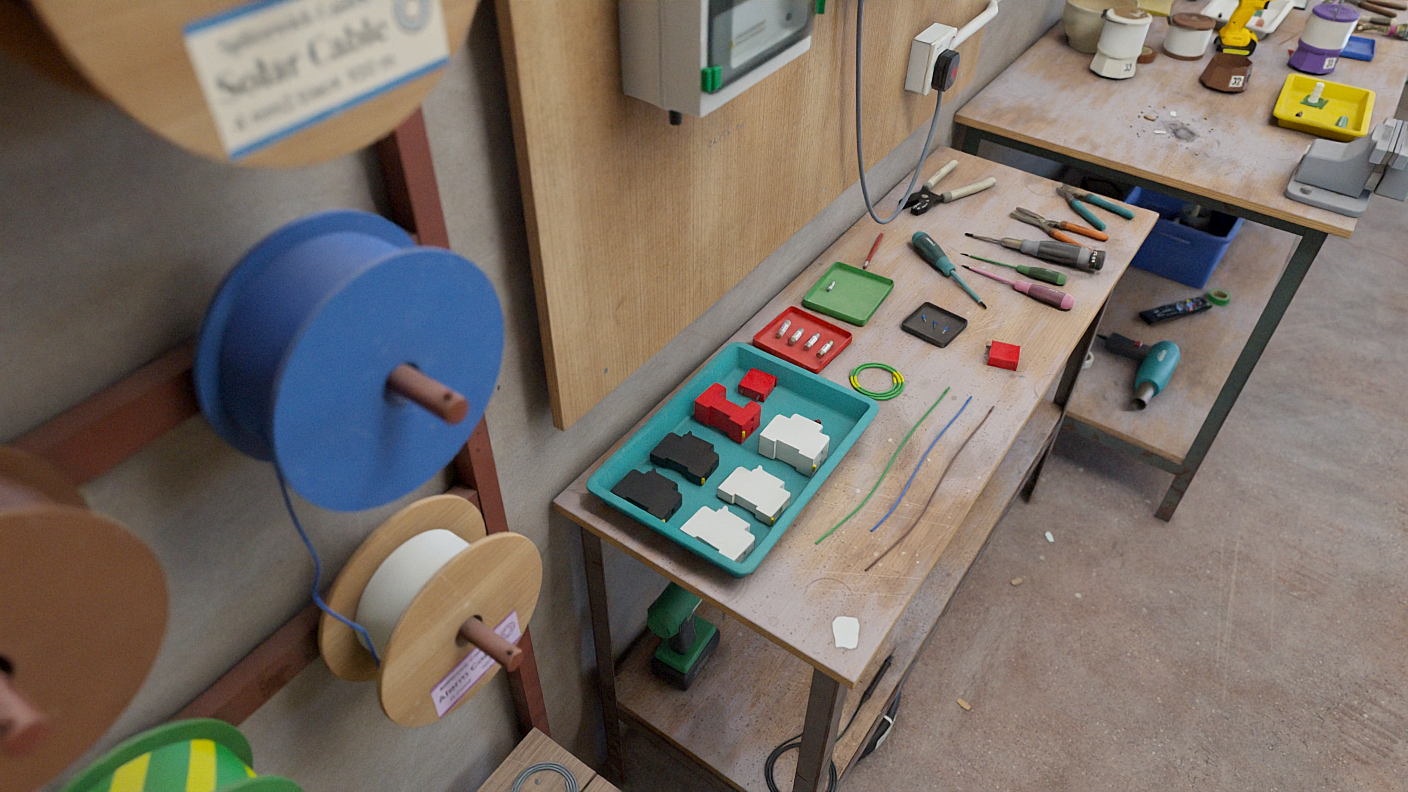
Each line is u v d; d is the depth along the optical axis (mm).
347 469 675
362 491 698
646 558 1146
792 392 1362
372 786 1139
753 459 1265
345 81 514
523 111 819
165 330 671
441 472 1001
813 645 1057
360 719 1062
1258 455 2394
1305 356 2689
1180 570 2124
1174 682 1915
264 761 952
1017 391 1377
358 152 743
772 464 1259
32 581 508
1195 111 1950
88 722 577
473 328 727
